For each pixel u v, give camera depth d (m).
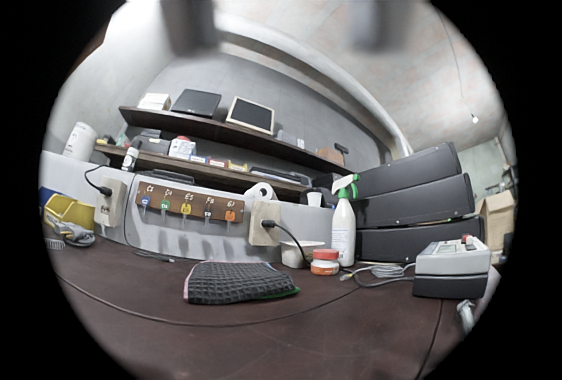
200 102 0.855
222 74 1.150
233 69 1.230
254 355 0.055
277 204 0.390
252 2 0.608
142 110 0.567
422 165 0.248
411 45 0.642
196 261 0.273
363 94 1.453
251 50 1.241
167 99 0.711
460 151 1.924
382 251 0.308
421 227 0.227
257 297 0.144
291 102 1.500
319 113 1.707
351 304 0.130
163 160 0.560
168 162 0.572
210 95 0.910
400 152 2.020
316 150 1.381
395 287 0.144
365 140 2.234
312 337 0.079
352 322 0.092
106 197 0.176
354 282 0.205
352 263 0.320
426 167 0.237
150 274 0.136
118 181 0.201
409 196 0.266
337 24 0.790
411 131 2.139
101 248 0.116
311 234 0.470
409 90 1.298
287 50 1.052
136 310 0.055
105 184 0.178
